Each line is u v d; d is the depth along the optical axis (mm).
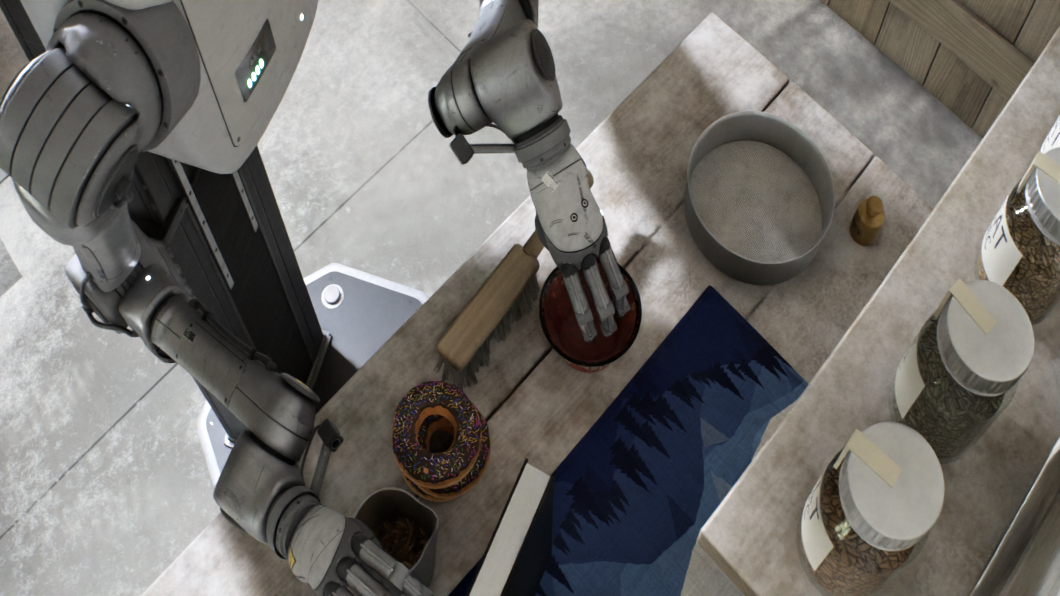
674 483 1089
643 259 1219
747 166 1276
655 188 1266
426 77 2471
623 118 1317
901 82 2461
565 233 992
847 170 1278
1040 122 756
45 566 1915
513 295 1128
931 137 2382
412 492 1088
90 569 1914
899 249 1224
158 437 2043
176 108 809
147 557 1926
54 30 790
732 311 1184
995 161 739
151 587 1039
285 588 1040
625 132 1307
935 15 2257
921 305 682
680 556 1051
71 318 2172
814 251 1193
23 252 2251
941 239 707
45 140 725
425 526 1025
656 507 1077
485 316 1114
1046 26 2037
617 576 1043
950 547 604
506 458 1106
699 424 1120
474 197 2307
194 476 2004
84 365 2119
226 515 955
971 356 547
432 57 2500
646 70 2476
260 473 945
